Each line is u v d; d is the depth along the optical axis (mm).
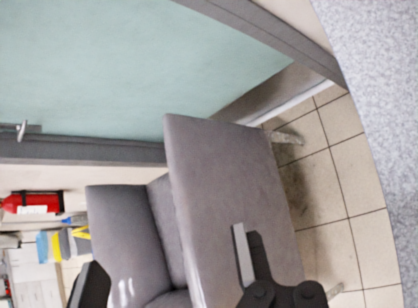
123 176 1615
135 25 679
